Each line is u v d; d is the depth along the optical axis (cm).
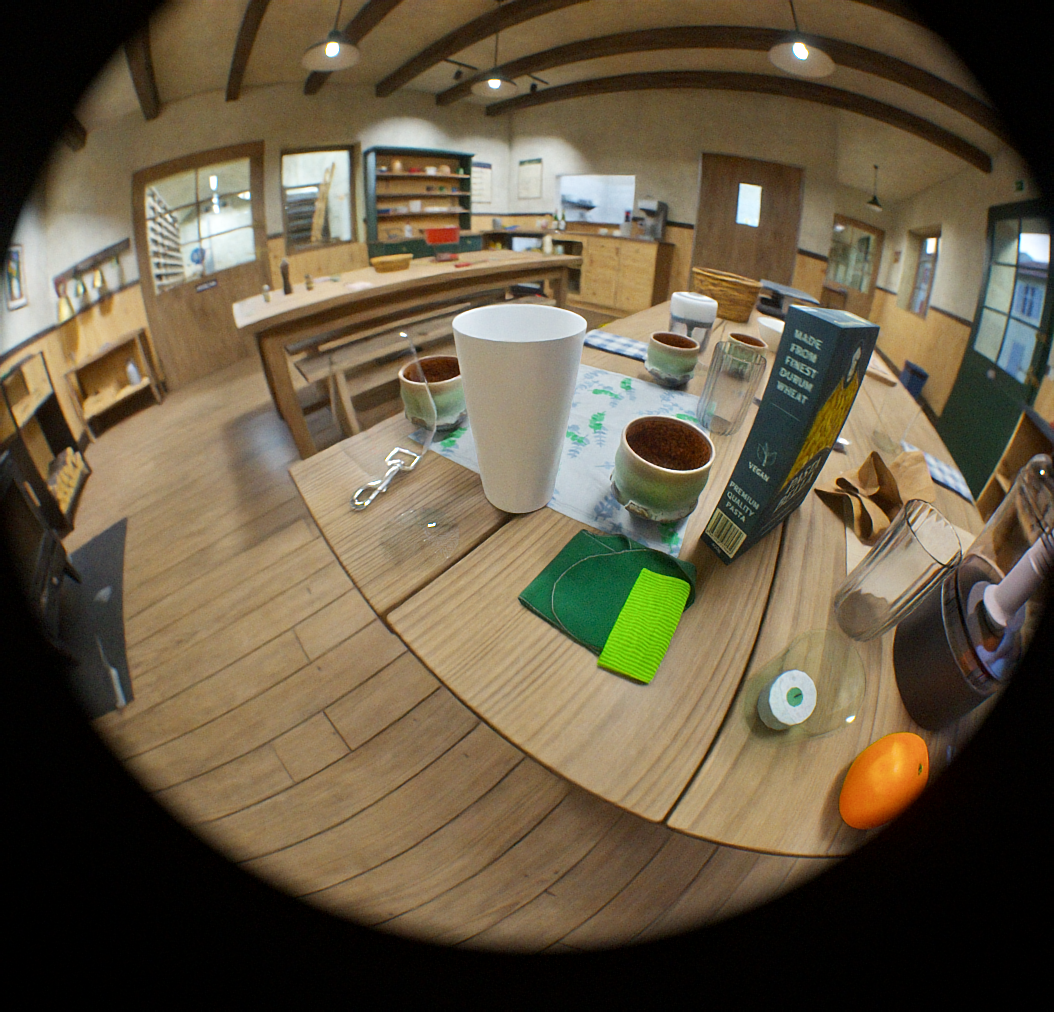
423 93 278.7
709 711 12.0
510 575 21.4
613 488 25.9
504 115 379.9
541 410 20.7
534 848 25.6
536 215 441.1
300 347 148.3
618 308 358.9
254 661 54.5
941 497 21.8
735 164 255.9
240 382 210.4
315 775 32.3
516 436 21.5
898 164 162.4
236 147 159.1
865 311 399.3
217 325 219.0
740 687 13.1
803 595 17.6
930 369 191.2
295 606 75.6
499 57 209.4
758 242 280.1
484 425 21.8
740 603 18.2
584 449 34.3
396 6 94.2
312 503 25.4
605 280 355.7
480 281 177.7
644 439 28.5
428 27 141.3
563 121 346.6
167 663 36.8
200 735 24.2
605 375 50.2
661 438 28.3
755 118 210.6
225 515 99.3
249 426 158.3
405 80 215.6
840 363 13.7
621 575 20.7
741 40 105.6
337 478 28.7
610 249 335.3
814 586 18.0
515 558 22.7
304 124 202.8
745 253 295.1
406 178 324.3
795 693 10.1
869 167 221.2
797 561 20.4
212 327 215.0
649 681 14.1
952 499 20.7
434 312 369.3
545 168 397.5
